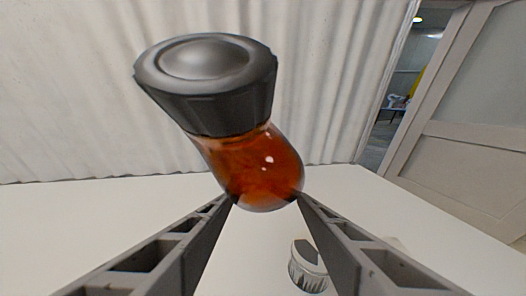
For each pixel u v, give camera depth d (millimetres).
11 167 606
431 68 1303
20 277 293
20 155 580
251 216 435
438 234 368
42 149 597
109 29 434
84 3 410
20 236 383
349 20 484
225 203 71
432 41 5820
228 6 443
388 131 4644
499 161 1006
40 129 550
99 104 532
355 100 642
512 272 286
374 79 592
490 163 1042
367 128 663
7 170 631
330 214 61
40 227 410
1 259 327
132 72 494
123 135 590
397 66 6159
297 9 456
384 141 3599
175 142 626
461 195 1197
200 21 453
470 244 342
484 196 1086
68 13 410
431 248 334
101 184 619
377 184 584
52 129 564
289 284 274
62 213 461
